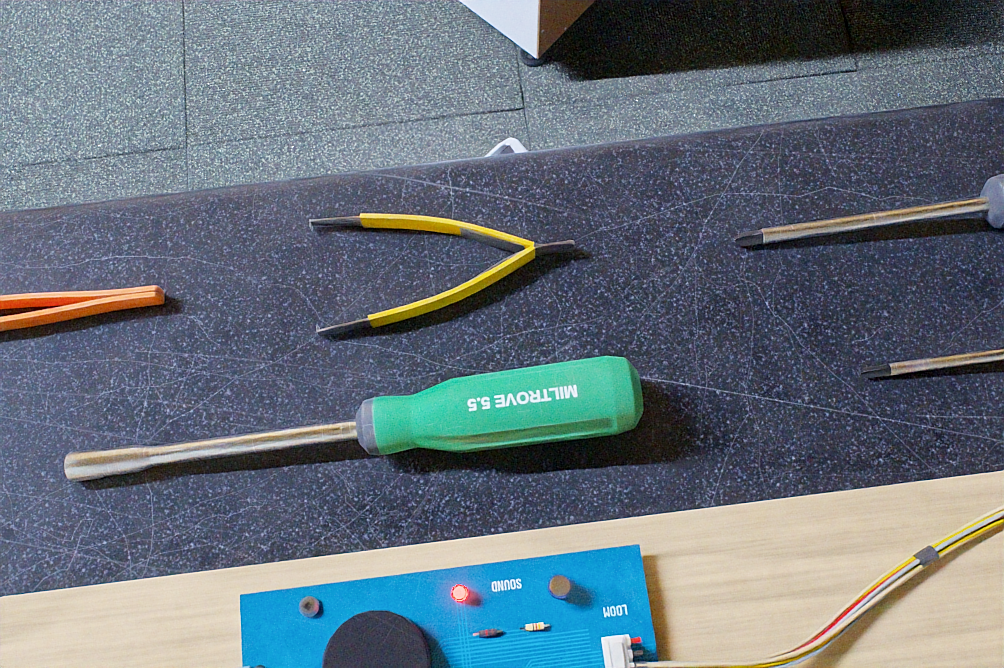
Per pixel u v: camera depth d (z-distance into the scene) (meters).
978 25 1.473
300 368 0.382
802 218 0.398
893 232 0.396
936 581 0.343
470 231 0.390
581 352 0.383
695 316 0.386
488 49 1.473
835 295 0.388
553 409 0.347
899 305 0.387
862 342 0.382
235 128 1.439
